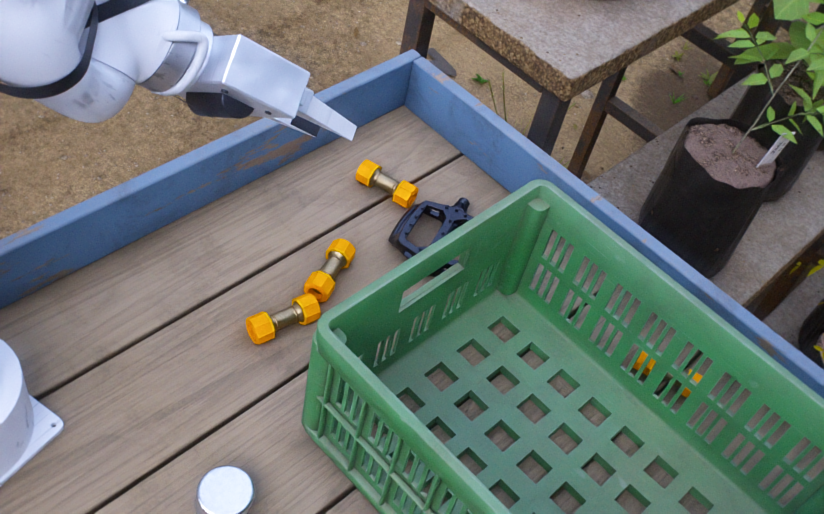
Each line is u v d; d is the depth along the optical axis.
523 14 1.172
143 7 0.707
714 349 0.830
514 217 0.899
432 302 0.887
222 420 0.862
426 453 0.695
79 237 0.914
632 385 0.934
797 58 1.038
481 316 0.978
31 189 2.002
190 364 0.895
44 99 0.667
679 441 0.915
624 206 1.352
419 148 1.153
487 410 0.902
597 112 2.049
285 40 2.490
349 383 0.738
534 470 0.881
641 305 0.872
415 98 1.176
